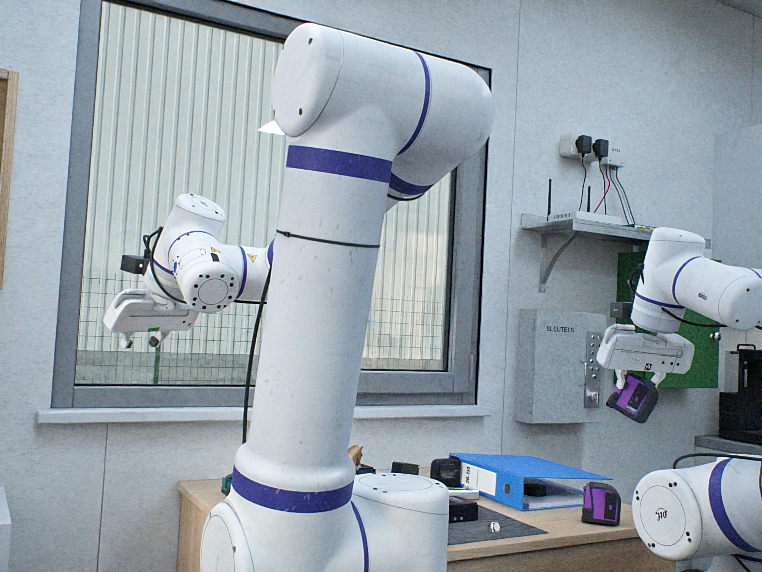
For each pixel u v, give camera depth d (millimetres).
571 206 2541
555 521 1660
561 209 2519
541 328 2356
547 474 1820
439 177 1033
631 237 2337
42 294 1739
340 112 856
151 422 1852
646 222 2715
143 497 1839
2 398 1694
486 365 2353
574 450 2522
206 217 1399
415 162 991
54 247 1754
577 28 2573
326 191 872
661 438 2727
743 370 2711
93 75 1819
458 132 938
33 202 1734
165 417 1834
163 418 1832
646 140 2725
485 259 2360
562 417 2390
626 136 2676
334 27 2122
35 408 1727
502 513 1708
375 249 921
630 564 1649
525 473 1794
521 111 2445
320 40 837
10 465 1699
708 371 2633
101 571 1788
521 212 2435
